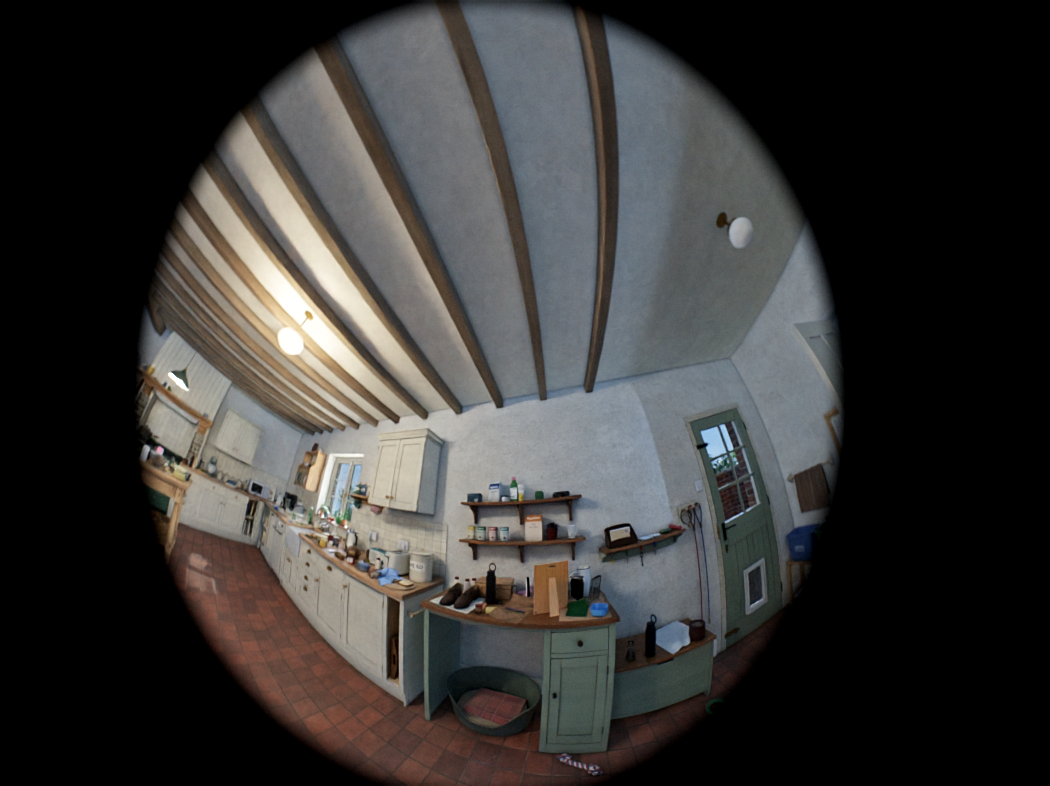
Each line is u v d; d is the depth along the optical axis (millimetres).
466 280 1102
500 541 1363
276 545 1486
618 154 424
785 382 556
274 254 646
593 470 1512
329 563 1199
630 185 561
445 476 1948
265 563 1389
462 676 801
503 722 437
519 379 1889
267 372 1653
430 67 230
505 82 301
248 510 1795
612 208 623
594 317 1232
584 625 622
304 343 1294
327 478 2661
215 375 1441
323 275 939
